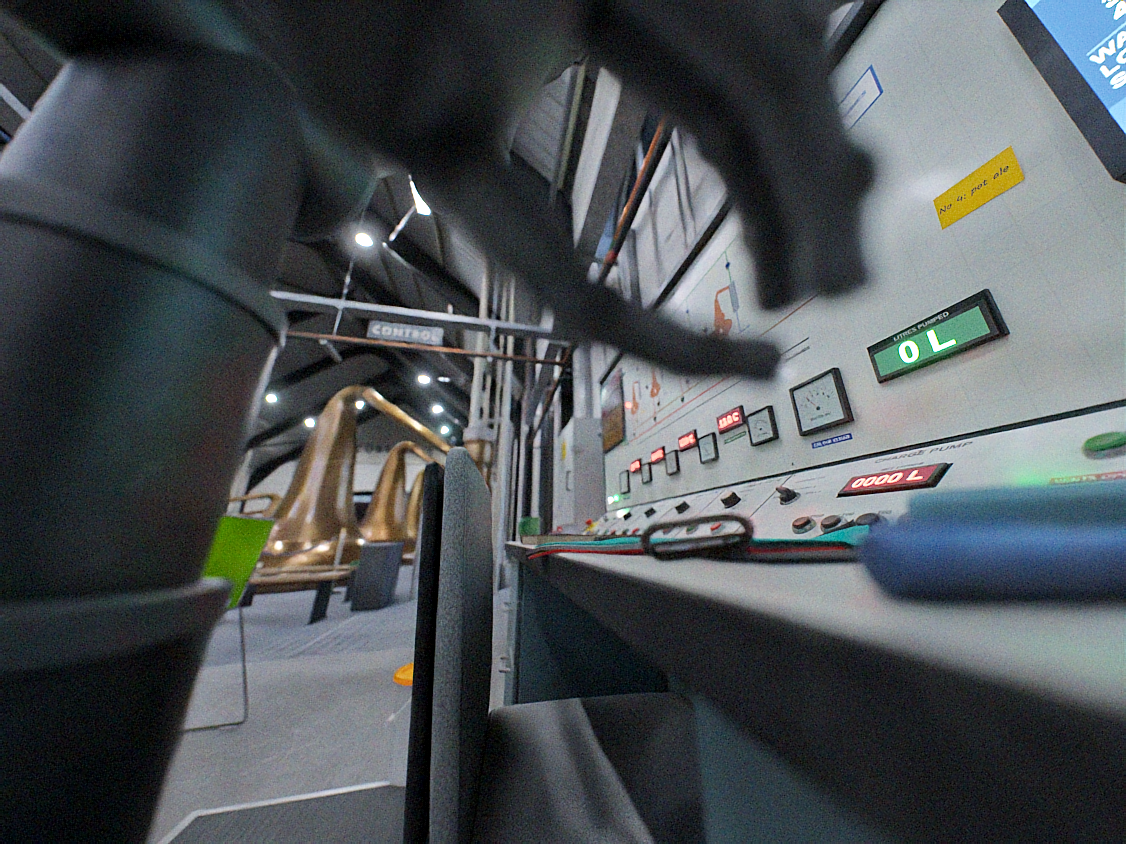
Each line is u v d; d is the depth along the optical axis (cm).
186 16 17.7
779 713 8.3
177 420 14.5
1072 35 36.7
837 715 7.0
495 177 5.3
